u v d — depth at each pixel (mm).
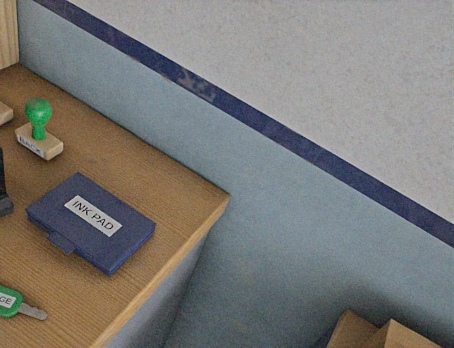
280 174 521
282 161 509
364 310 574
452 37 358
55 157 536
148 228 479
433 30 362
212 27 460
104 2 509
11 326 393
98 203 483
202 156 566
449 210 441
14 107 574
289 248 579
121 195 525
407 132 420
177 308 776
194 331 813
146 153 583
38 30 587
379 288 541
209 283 708
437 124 402
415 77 389
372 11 377
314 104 451
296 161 500
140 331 603
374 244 509
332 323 618
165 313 697
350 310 581
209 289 717
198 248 636
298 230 555
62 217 458
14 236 452
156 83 538
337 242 535
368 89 416
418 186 444
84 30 547
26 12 579
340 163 474
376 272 530
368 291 553
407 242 486
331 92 435
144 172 559
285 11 414
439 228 458
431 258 482
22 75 620
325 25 403
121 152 572
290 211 544
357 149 455
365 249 520
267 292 650
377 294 548
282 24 422
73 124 582
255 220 582
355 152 458
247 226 595
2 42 591
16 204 478
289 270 602
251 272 643
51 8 554
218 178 573
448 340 533
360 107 429
